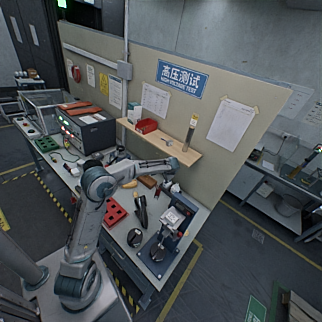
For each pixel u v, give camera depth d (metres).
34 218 1.761
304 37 1.861
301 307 1.476
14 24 3.261
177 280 1.568
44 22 2.484
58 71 2.901
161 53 1.064
